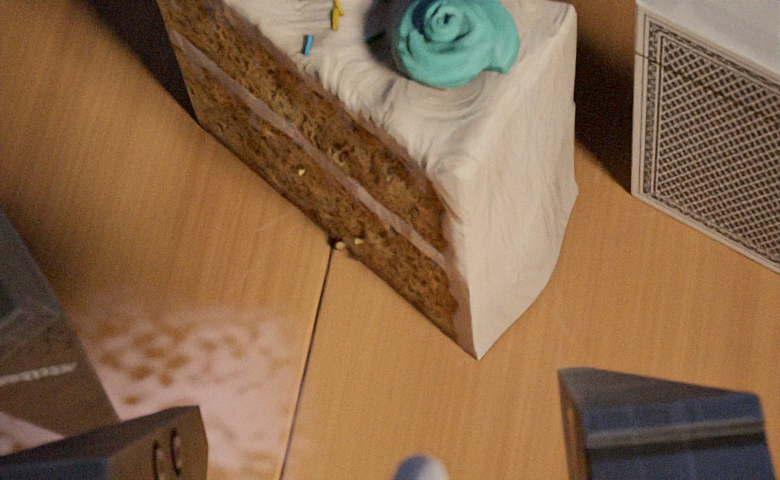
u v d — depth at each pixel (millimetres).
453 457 498
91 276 532
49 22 574
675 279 515
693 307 511
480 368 508
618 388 302
